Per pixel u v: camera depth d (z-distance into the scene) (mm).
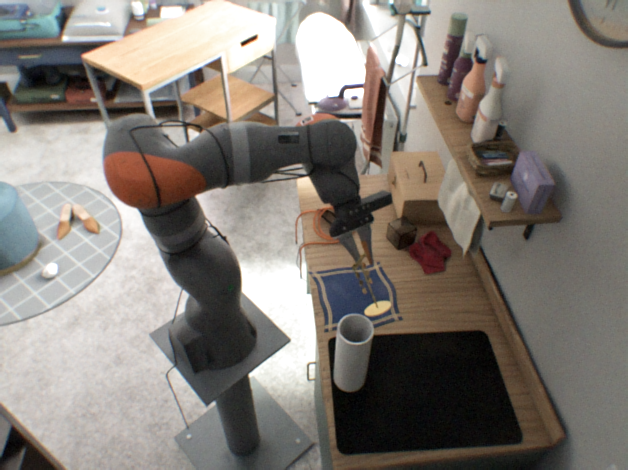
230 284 1294
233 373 1516
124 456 2161
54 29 3375
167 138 1012
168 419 2281
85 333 2591
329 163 1034
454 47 1635
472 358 1525
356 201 1037
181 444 2191
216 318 1377
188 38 2850
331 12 4070
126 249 3010
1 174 3476
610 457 1162
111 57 2666
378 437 1348
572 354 1286
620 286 1089
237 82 3514
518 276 1545
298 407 2336
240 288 1349
